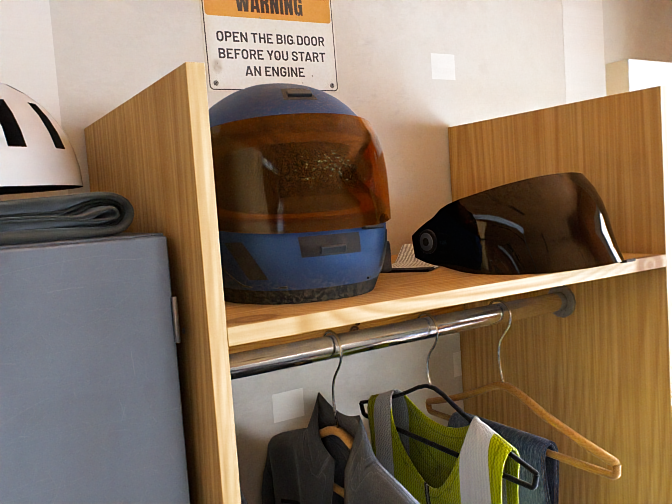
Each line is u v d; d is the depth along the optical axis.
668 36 1.711
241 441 1.125
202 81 0.597
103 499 0.602
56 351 0.578
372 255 0.756
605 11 1.581
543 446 0.987
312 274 0.717
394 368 1.287
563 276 0.851
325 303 0.720
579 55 1.537
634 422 1.035
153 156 0.697
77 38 0.973
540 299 1.089
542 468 0.978
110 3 0.996
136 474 0.617
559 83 1.505
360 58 1.228
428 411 1.237
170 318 0.629
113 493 0.607
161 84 0.651
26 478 0.568
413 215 1.301
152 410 0.623
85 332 0.590
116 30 1.002
